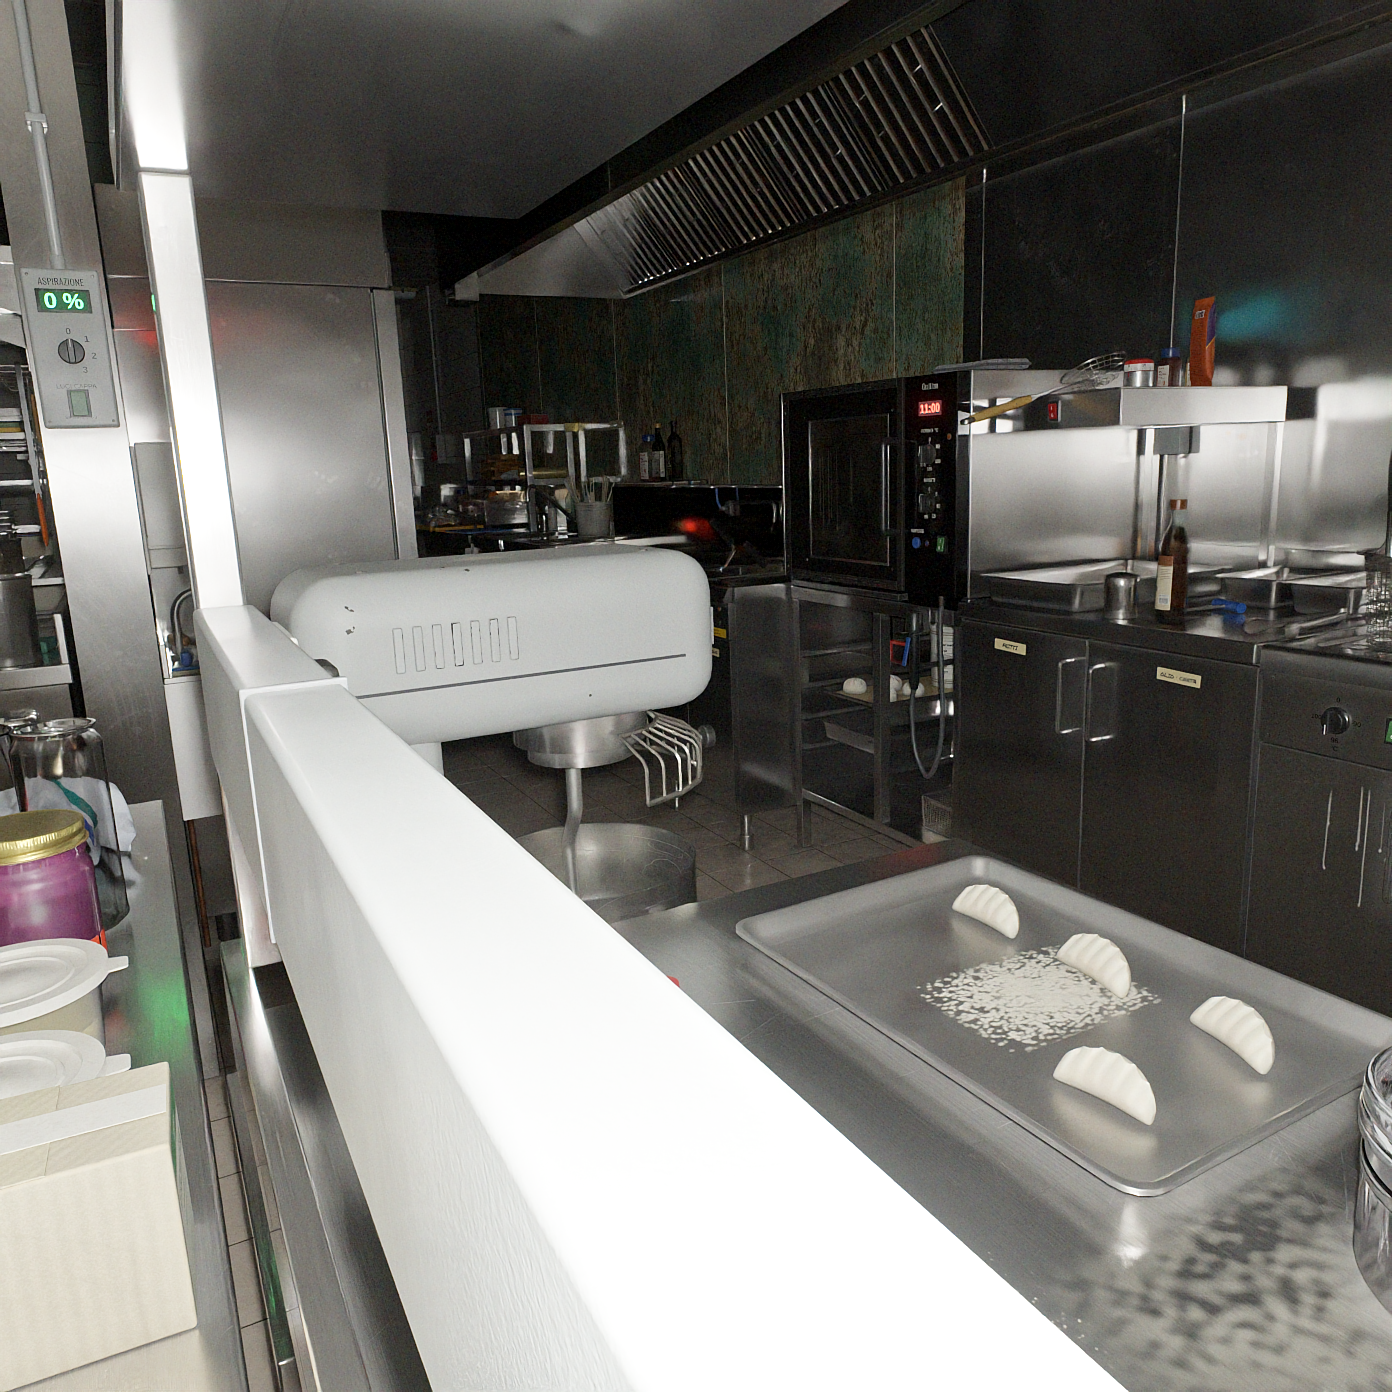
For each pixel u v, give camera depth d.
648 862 1.341
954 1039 0.728
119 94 0.510
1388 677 1.744
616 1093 0.140
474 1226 0.154
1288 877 1.962
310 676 0.440
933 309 3.618
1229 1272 0.516
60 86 1.874
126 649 2.068
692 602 1.116
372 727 0.348
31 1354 0.439
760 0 0.432
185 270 0.652
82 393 1.915
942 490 2.637
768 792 3.454
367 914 0.207
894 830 3.043
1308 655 1.859
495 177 0.679
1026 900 0.944
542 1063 0.148
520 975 0.174
